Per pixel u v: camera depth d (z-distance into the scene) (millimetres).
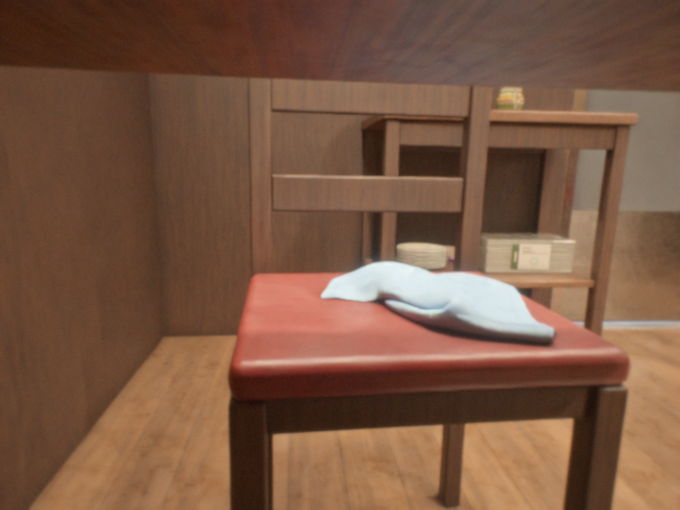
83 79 1092
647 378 1486
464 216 790
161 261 1697
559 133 1320
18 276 837
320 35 236
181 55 286
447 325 486
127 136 1373
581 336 490
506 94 1551
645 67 297
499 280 1410
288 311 553
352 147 1684
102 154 1196
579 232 1884
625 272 1938
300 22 216
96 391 1164
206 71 333
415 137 1283
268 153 727
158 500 903
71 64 322
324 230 1733
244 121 1631
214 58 292
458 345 457
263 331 484
